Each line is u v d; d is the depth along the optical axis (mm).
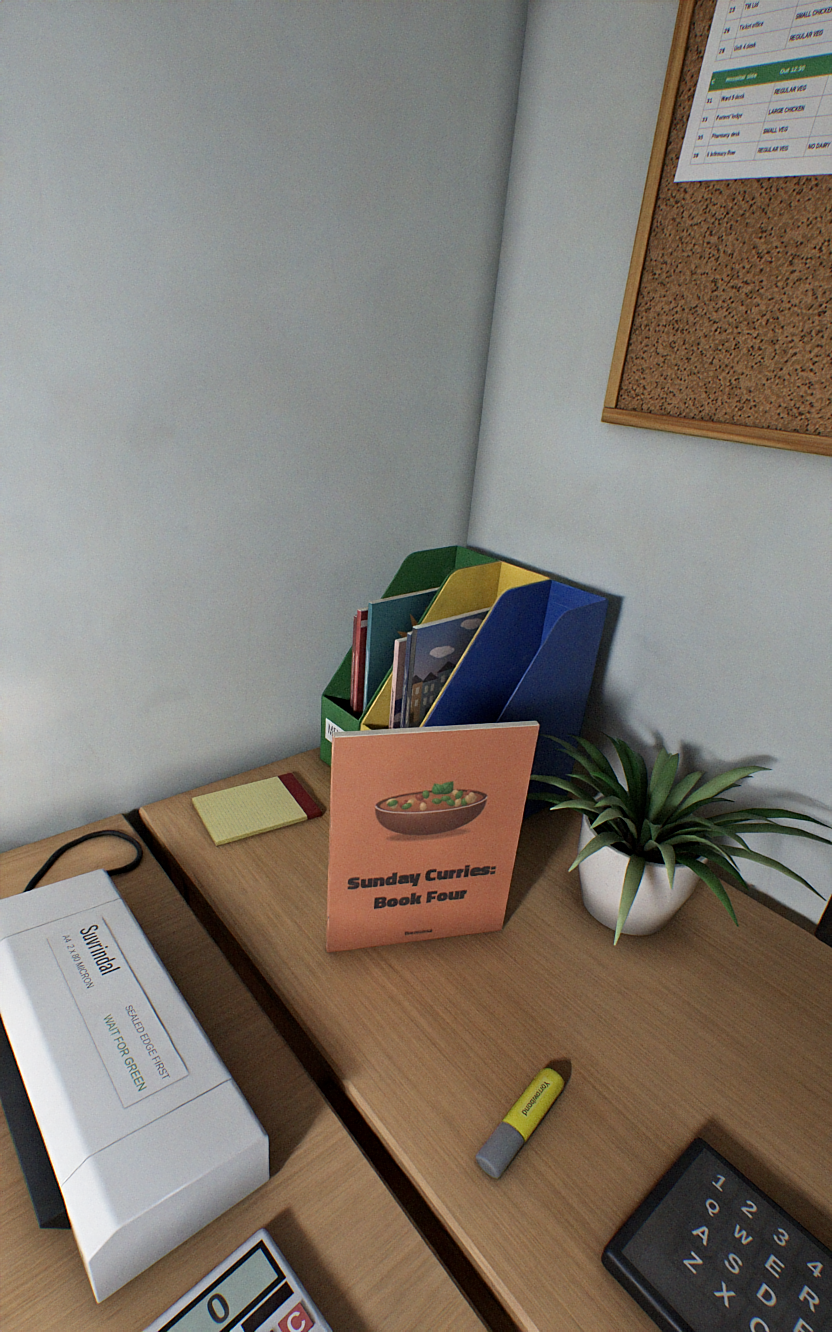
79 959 632
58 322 695
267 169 759
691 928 813
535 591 945
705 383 803
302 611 1022
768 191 709
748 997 730
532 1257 509
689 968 760
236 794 978
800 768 835
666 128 766
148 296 735
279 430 888
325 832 928
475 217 944
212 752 1021
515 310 995
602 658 1020
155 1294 475
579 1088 628
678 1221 518
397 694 936
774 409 753
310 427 913
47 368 704
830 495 742
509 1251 511
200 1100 527
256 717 1046
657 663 952
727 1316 468
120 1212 452
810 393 723
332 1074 638
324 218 818
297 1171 551
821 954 790
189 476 838
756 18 682
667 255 802
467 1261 519
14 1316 460
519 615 942
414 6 788
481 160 916
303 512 957
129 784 955
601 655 1021
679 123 759
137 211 699
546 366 977
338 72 765
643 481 904
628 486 922
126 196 689
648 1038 678
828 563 759
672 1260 495
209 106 703
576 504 992
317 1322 455
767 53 682
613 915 784
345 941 745
